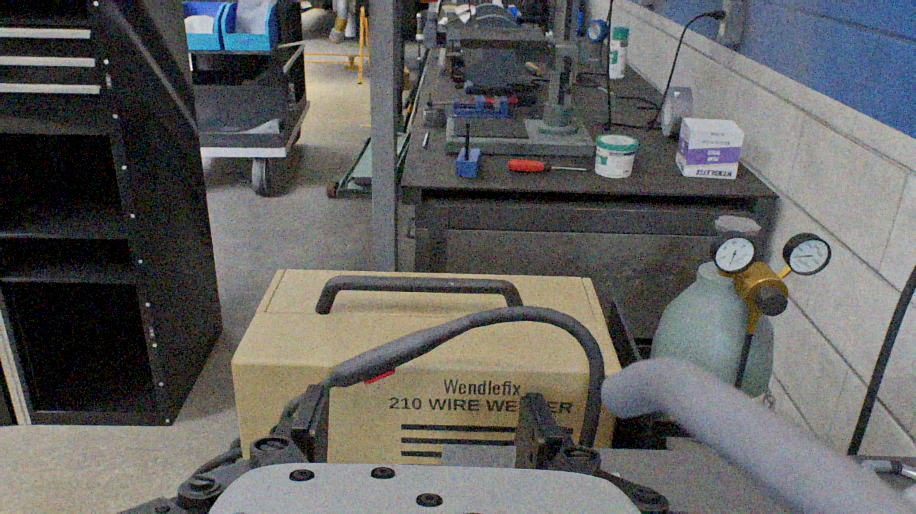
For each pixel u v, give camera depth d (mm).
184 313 2219
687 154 1776
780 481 54
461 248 1750
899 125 1272
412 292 1163
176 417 2166
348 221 3589
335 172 4268
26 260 2022
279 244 3319
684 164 1798
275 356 985
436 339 902
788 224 1682
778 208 1736
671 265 1764
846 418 1416
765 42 1834
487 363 983
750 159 1908
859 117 1398
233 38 3399
